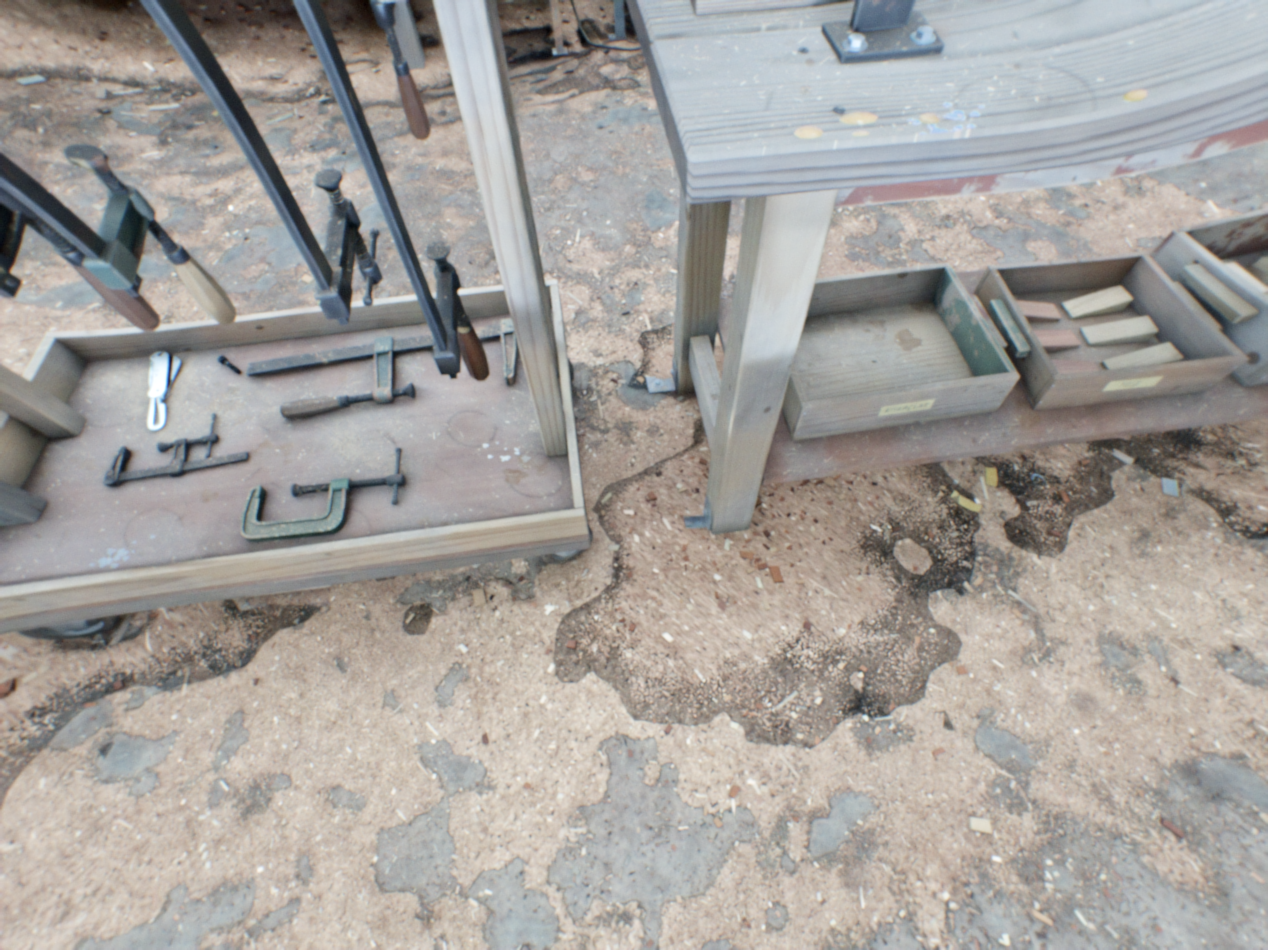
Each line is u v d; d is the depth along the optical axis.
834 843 0.941
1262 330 1.108
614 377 1.423
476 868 0.931
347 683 1.076
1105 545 1.188
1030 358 1.110
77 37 2.150
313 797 0.984
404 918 0.900
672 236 1.674
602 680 1.072
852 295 1.208
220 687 1.075
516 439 1.115
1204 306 1.176
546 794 0.983
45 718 1.061
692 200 0.515
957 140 0.503
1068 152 0.528
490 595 1.155
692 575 1.149
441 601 1.151
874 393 1.029
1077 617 1.116
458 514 1.037
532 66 2.158
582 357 1.456
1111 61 0.540
